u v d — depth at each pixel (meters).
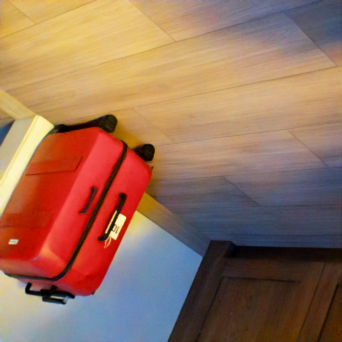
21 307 2.624
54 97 2.509
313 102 1.922
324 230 2.598
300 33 1.695
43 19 2.088
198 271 3.085
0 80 2.559
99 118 2.515
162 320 2.980
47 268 2.269
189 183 2.700
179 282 3.039
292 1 1.610
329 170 2.205
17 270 2.409
